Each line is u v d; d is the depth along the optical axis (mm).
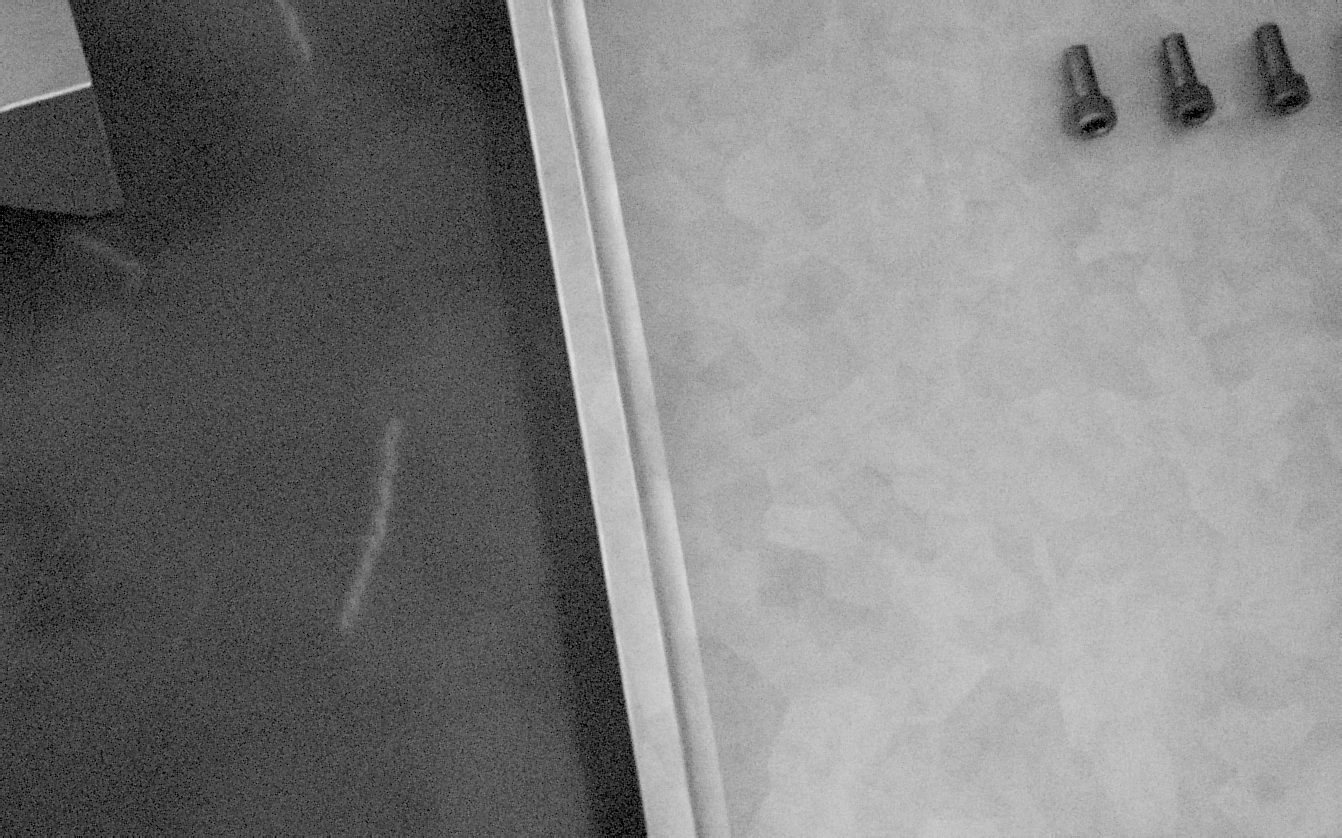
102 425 630
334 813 598
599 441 595
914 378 628
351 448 627
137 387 633
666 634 602
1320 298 633
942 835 590
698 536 616
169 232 647
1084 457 620
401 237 646
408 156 653
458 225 646
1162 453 620
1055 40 658
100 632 613
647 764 570
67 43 595
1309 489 617
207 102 659
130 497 624
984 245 639
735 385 628
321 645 611
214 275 643
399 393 632
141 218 648
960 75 655
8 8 598
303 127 656
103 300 641
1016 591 610
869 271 637
